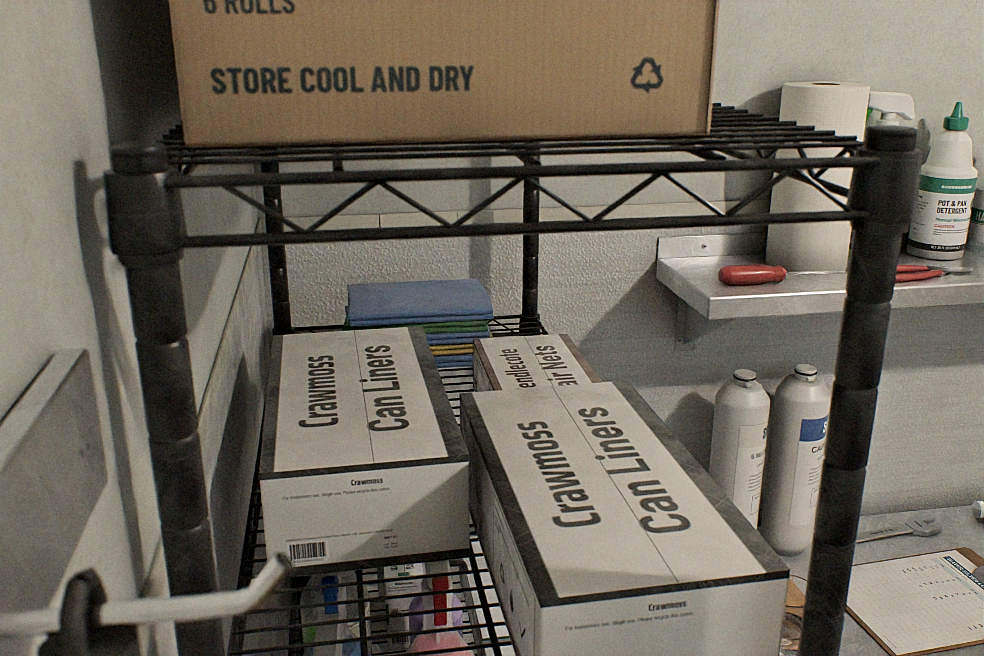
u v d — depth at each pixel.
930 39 1.462
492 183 1.415
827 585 0.555
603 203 1.456
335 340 1.014
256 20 0.460
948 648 1.368
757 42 1.415
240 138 0.478
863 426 0.519
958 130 1.443
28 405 0.313
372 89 0.480
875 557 1.600
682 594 0.591
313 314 1.433
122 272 0.491
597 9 0.485
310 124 0.481
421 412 0.834
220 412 0.839
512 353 1.074
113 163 0.408
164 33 0.661
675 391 1.590
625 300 1.518
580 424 0.810
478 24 0.477
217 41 0.461
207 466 0.744
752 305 1.314
